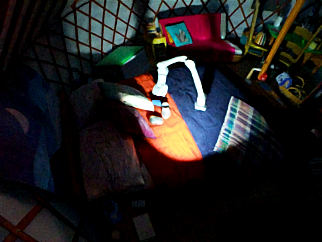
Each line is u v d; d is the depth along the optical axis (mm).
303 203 683
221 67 743
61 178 928
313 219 599
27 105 602
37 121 720
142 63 1156
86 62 1112
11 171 530
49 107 852
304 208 682
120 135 834
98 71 1277
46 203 787
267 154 544
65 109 1026
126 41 948
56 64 789
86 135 921
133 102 759
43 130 758
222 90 574
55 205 954
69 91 1252
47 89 819
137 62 1101
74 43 690
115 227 1069
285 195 840
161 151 904
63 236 885
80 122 997
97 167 897
